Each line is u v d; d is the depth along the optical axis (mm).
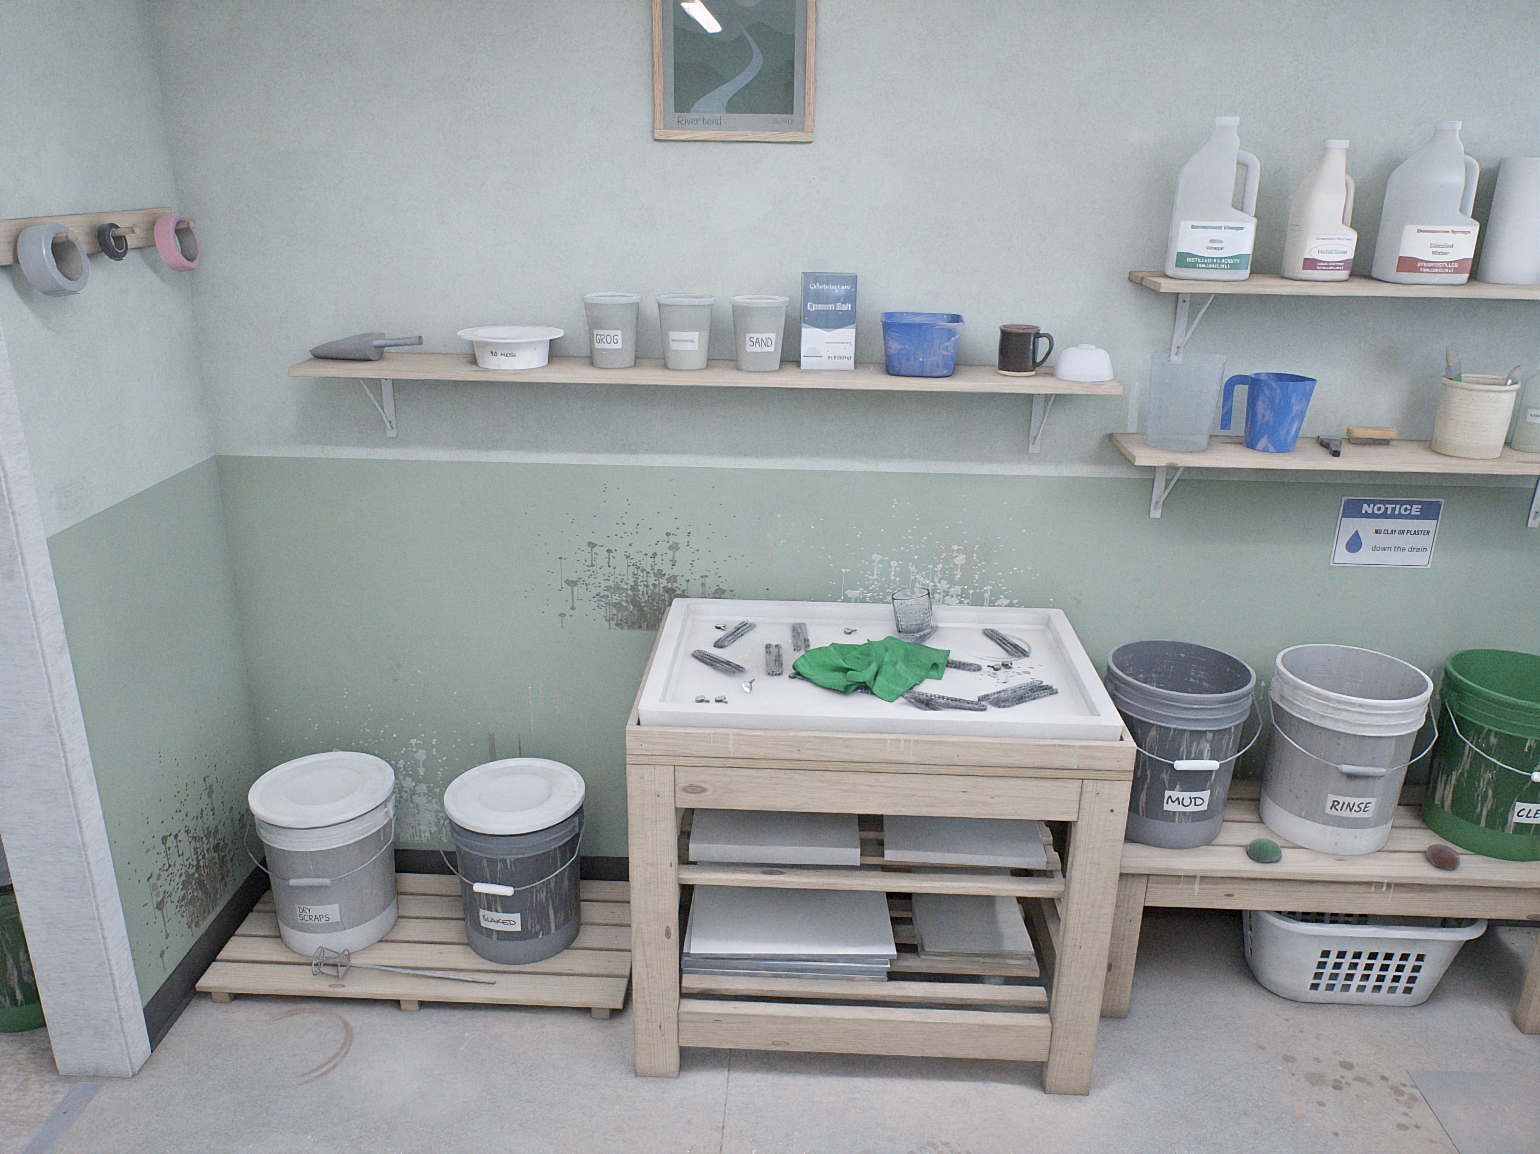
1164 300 2443
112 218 2202
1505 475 2538
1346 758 2400
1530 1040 2533
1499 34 2249
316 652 2804
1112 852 2168
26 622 2031
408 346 2543
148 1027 2431
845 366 2412
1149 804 2470
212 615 2653
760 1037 2349
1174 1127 2290
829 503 2624
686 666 2397
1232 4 2250
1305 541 2607
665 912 2255
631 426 2583
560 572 2707
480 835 2514
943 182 2382
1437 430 2403
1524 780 2400
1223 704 2367
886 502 2617
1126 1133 2274
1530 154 2318
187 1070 2393
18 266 1974
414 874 2967
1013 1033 2319
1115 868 2180
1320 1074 2429
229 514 2693
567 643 2768
